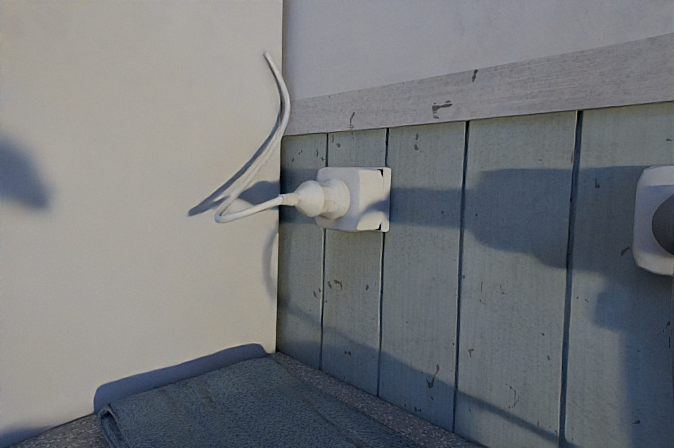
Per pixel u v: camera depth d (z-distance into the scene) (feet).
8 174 1.290
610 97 1.118
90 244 1.450
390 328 1.640
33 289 1.349
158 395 1.397
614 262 1.145
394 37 1.604
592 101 1.145
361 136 1.713
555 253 1.240
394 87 1.563
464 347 1.435
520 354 1.313
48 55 1.341
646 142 1.096
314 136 1.896
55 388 1.410
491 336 1.372
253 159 1.875
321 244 1.882
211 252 1.761
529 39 1.283
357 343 1.754
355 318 1.758
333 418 1.352
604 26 1.157
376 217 1.563
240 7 1.790
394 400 1.637
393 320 1.629
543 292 1.264
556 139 1.231
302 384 1.591
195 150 1.686
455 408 1.482
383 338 1.664
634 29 1.116
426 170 1.516
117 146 1.489
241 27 1.799
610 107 1.134
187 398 1.419
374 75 1.670
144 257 1.576
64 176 1.386
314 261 1.915
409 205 1.566
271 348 2.014
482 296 1.387
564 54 1.187
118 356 1.537
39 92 1.330
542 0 1.258
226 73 1.761
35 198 1.337
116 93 1.478
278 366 1.667
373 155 1.674
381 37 1.644
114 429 1.299
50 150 1.357
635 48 1.084
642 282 1.107
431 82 1.461
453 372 1.467
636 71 1.082
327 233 1.856
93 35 1.421
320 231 1.884
